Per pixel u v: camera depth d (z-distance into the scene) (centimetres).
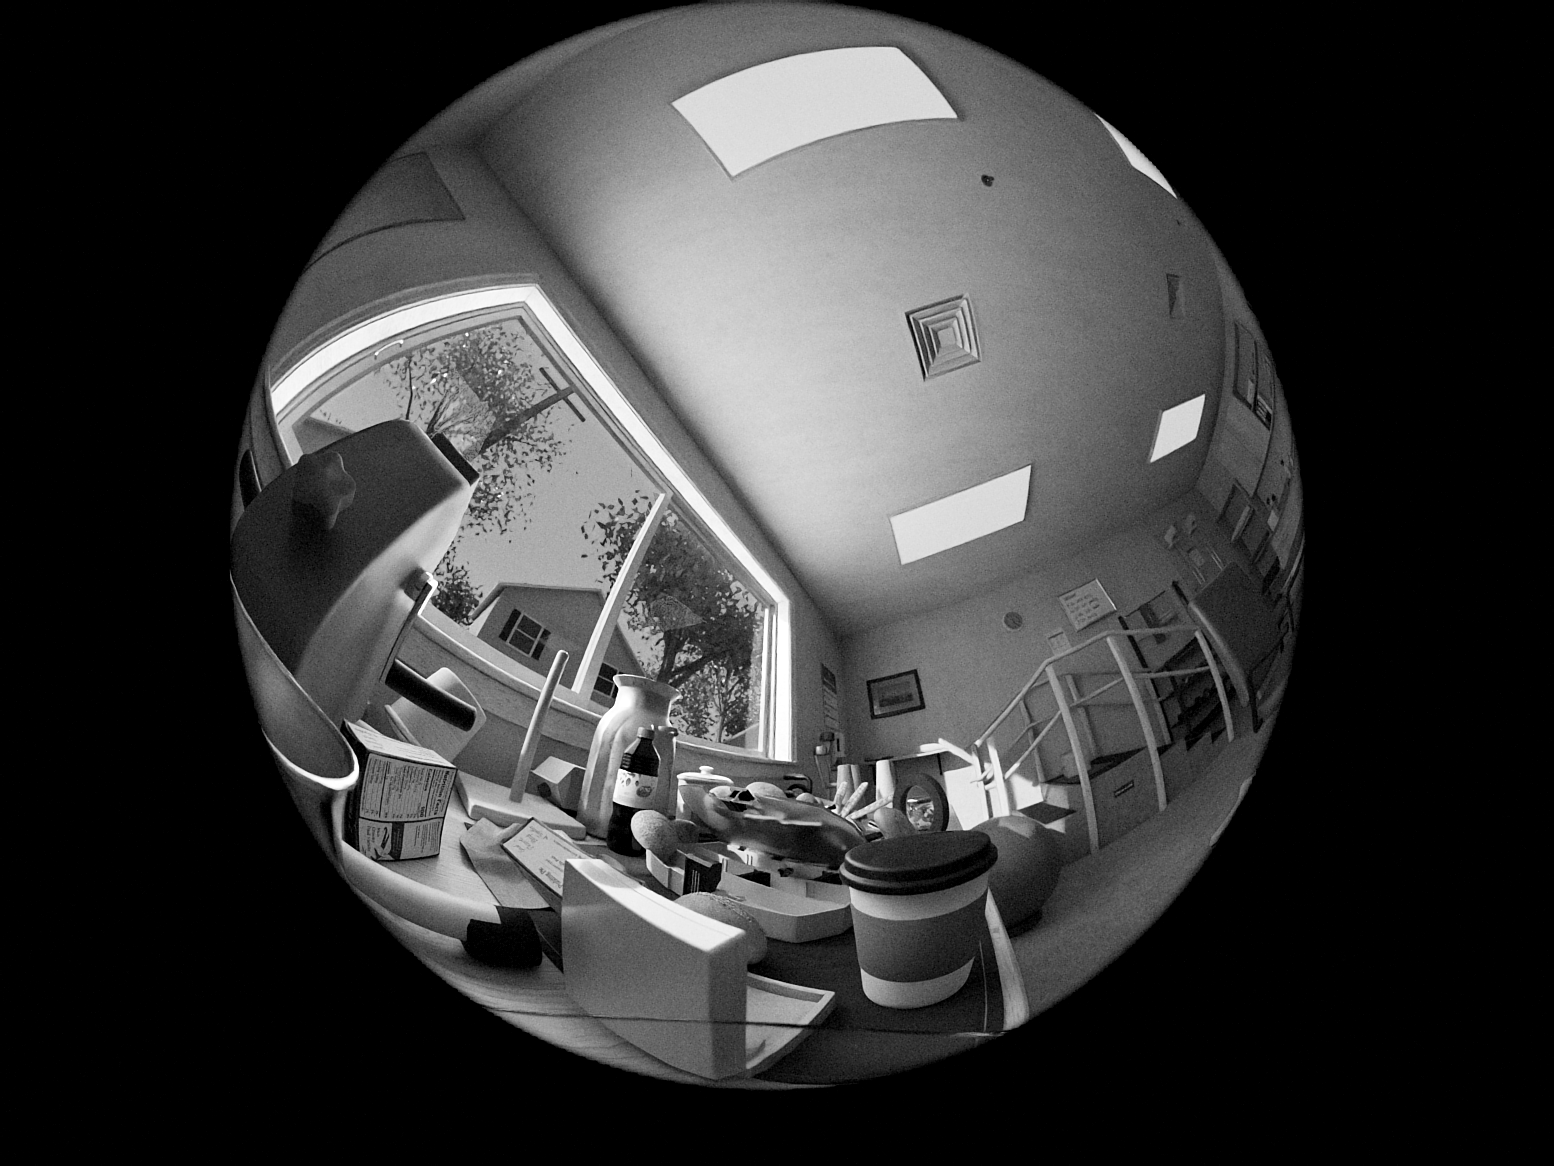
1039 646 190.7
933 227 69.3
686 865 16.7
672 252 86.4
